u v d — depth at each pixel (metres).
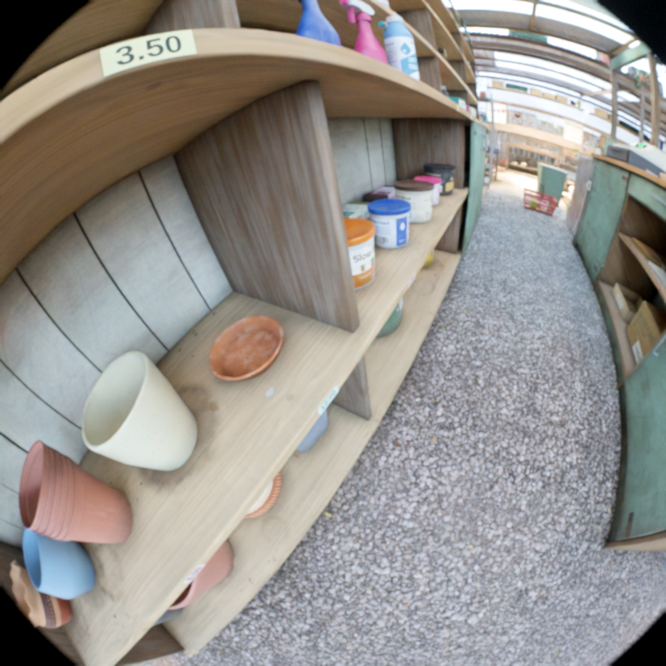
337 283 0.347
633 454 0.345
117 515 0.186
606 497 0.371
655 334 0.435
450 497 0.584
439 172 0.825
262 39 0.061
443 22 0.522
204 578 0.284
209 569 0.312
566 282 1.126
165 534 0.206
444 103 0.334
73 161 0.064
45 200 0.073
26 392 0.168
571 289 1.076
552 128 2.671
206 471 0.278
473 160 0.847
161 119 0.109
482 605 0.311
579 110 1.735
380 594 0.415
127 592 0.115
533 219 1.837
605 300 0.860
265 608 0.388
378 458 0.717
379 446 0.747
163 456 0.241
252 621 0.348
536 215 1.920
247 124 0.208
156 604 0.118
